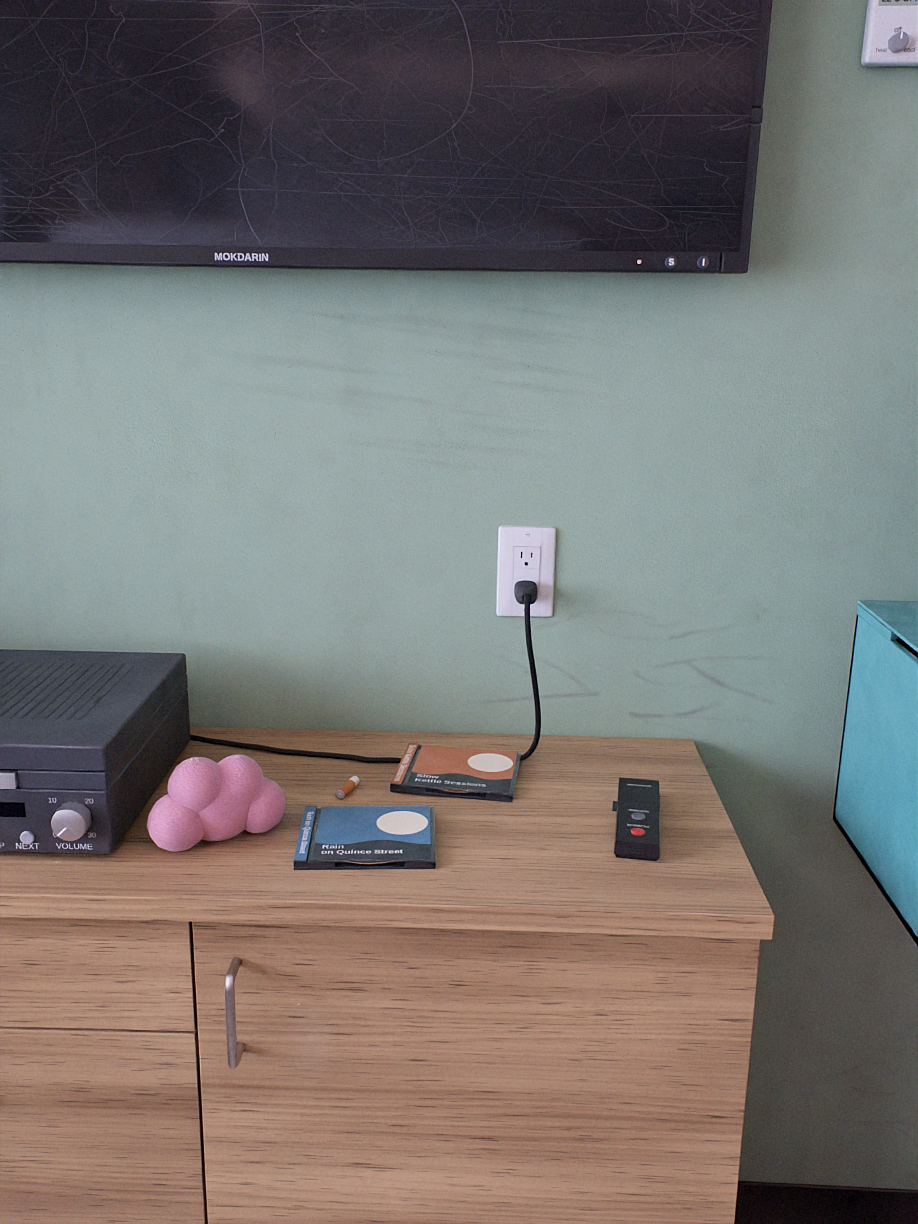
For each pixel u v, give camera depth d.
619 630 1.408
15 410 1.357
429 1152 1.132
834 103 1.231
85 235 1.225
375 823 1.174
